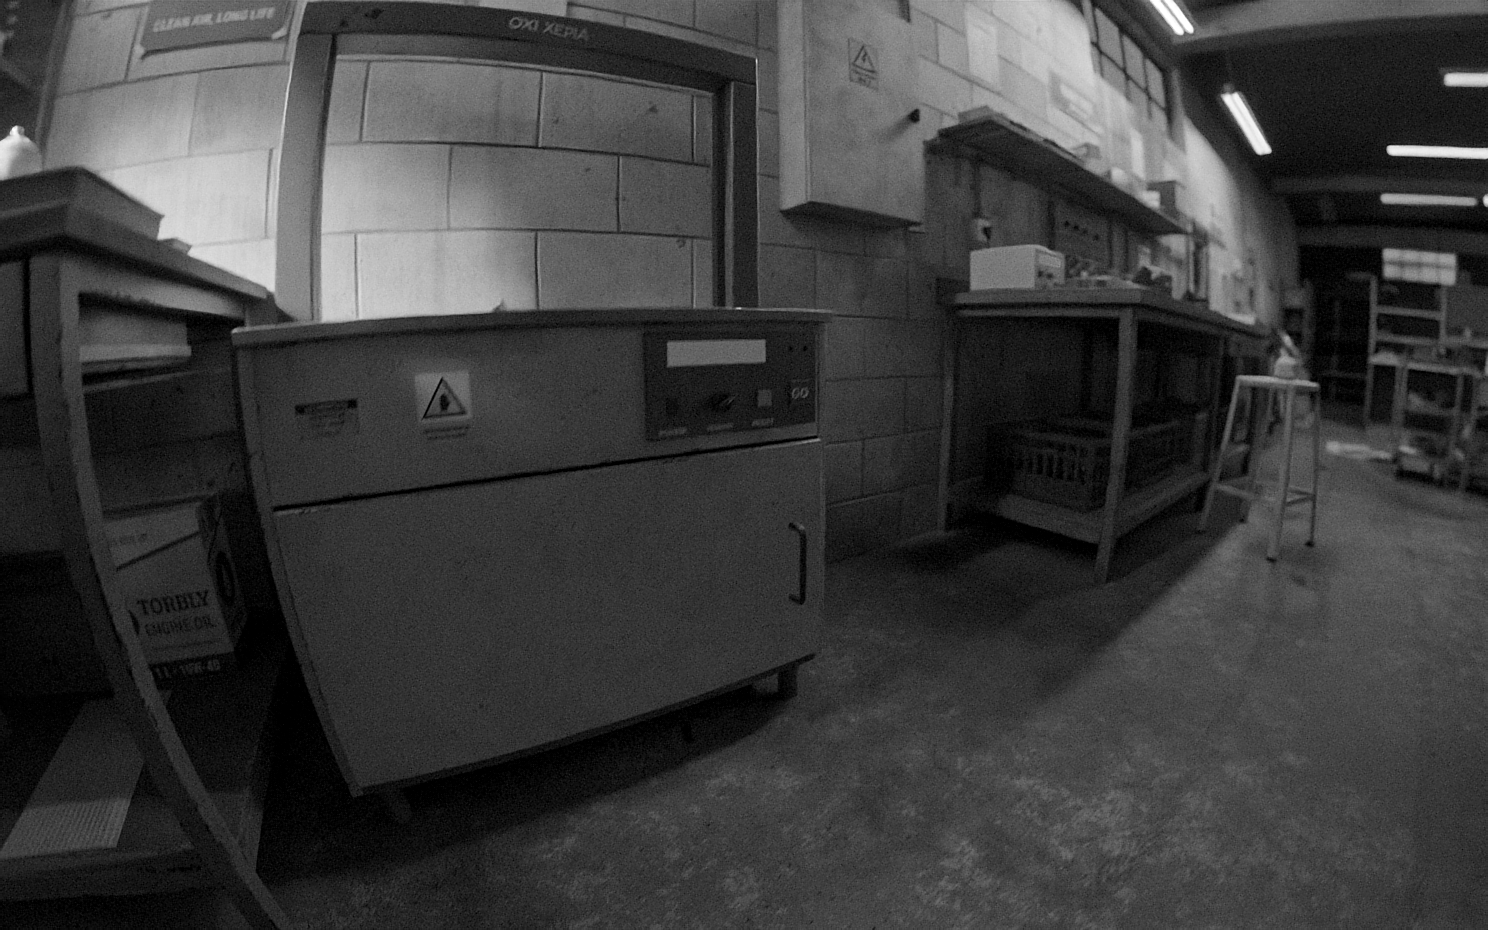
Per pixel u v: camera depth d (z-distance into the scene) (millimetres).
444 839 677
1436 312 4247
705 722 1035
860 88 1447
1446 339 4176
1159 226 2869
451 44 741
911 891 635
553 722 780
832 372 1727
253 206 812
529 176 1142
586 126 1189
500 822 734
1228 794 691
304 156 632
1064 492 1746
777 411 938
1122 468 1483
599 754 925
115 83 531
